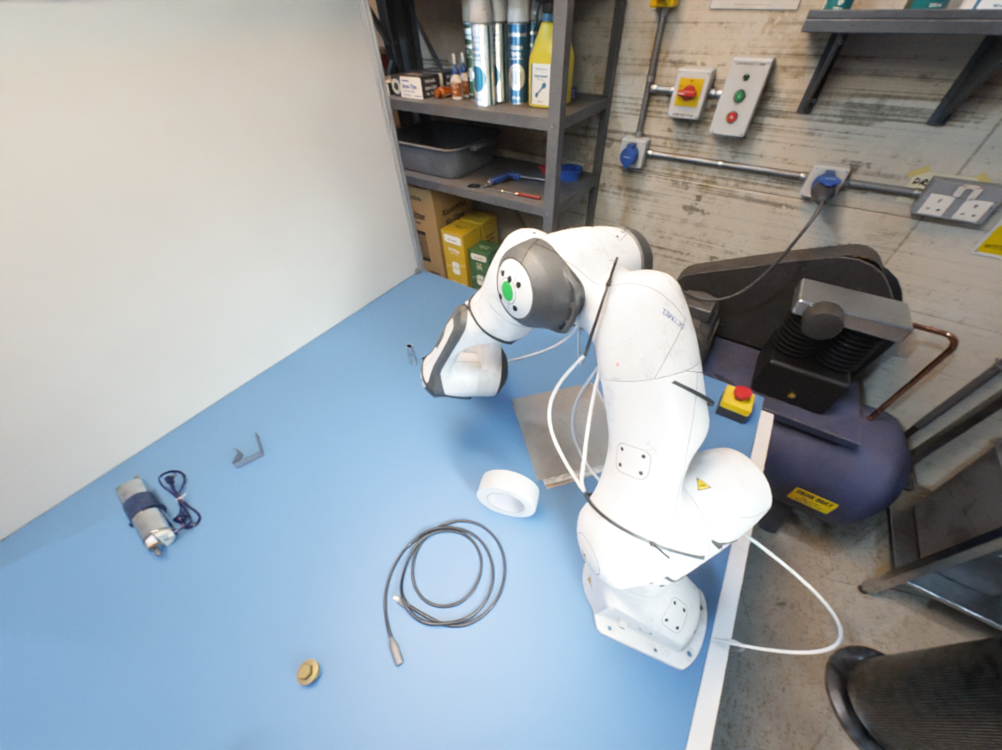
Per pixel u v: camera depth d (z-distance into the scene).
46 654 0.633
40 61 0.591
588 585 0.675
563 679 0.599
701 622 0.643
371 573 0.715
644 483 0.390
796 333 1.103
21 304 0.671
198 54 0.737
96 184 0.690
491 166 1.514
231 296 0.958
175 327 0.882
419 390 1.047
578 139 1.392
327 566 0.725
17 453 0.740
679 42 1.076
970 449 1.321
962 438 1.313
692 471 0.439
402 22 1.469
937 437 1.278
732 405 0.927
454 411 0.992
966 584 1.161
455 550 0.742
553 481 0.838
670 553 0.390
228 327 0.981
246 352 1.046
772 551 1.429
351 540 0.759
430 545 0.750
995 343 1.108
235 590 0.698
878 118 0.960
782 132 1.075
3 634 0.654
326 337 1.219
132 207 0.742
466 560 0.729
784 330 1.139
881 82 0.921
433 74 1.254
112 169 0.700
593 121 1.327
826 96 0.985
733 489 0.422
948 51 0.842
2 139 0.589
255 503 0.818
